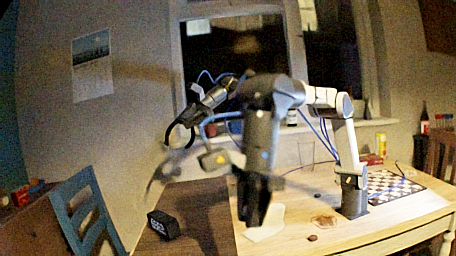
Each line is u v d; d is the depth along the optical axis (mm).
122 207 1479
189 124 823
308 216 831
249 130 401
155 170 1456
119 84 1303
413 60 1509
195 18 1429
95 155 1376
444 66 1556
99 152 1376
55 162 1337
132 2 1185
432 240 1054
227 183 1234
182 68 1506
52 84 1214
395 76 1520
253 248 686
